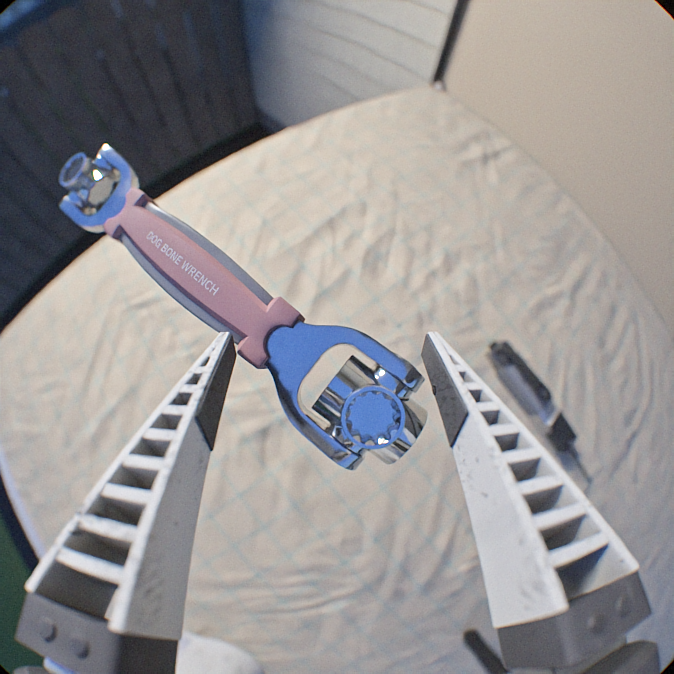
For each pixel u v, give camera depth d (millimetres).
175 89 1138
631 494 374
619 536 351
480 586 336
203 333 422
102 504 53
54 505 328
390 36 667
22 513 315
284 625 313
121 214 129
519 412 413
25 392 374
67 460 353
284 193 497
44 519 318
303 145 535
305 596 329
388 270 464
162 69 993
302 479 376
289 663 291
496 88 519
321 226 481
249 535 350
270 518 359
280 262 459
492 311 456
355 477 380
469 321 448
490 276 473
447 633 313
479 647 267
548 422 372
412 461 389
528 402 384
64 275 438
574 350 446
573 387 428
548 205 537
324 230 479
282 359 123
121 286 437
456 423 88
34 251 1209
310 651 300
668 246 391
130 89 971
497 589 54
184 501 66
